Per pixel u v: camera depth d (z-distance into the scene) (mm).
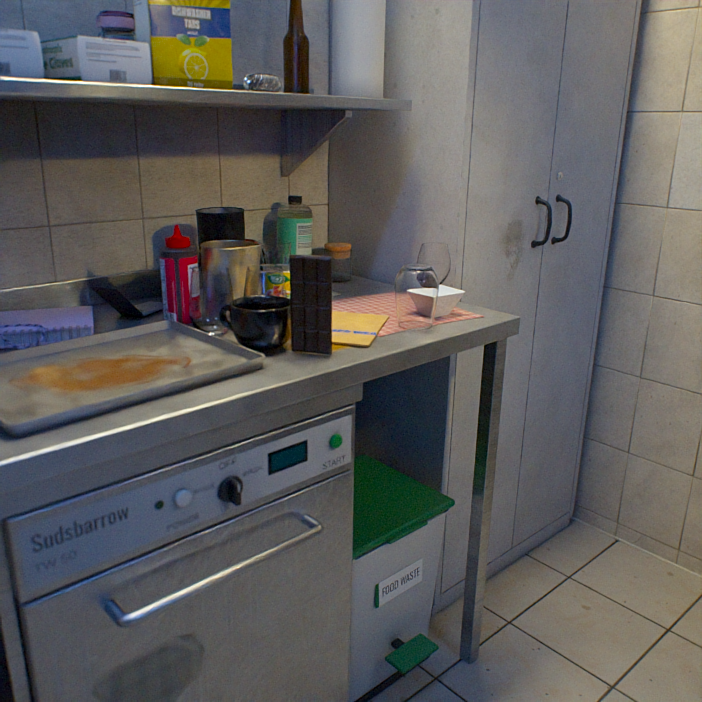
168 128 1498
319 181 1813
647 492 2138
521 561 2123
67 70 1063
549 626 1848
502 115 1544
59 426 882
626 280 2050
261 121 1650
